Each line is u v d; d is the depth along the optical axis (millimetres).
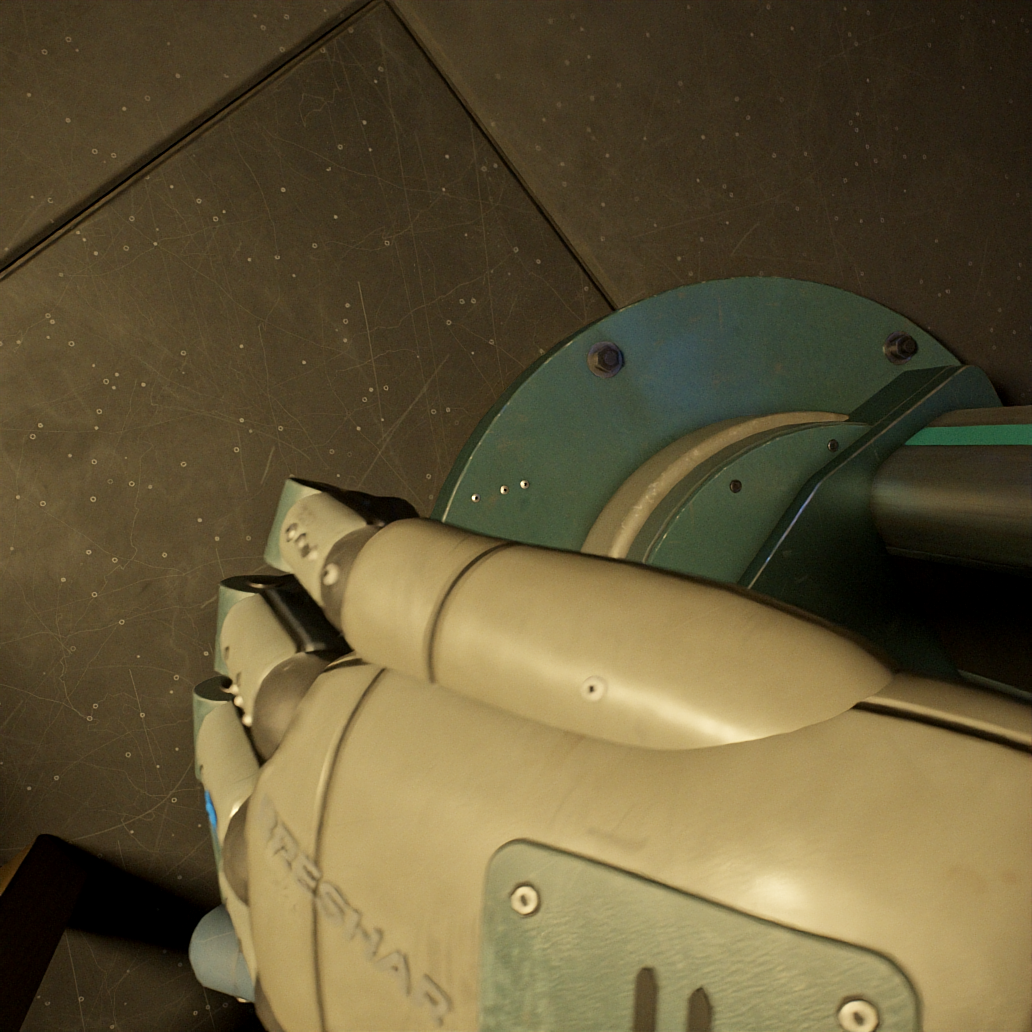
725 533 556
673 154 681
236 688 132
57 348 578
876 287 735
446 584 100
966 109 748
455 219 641
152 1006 620
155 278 591
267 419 616
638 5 666
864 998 70
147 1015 620
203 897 625
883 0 720
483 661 96
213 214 598
